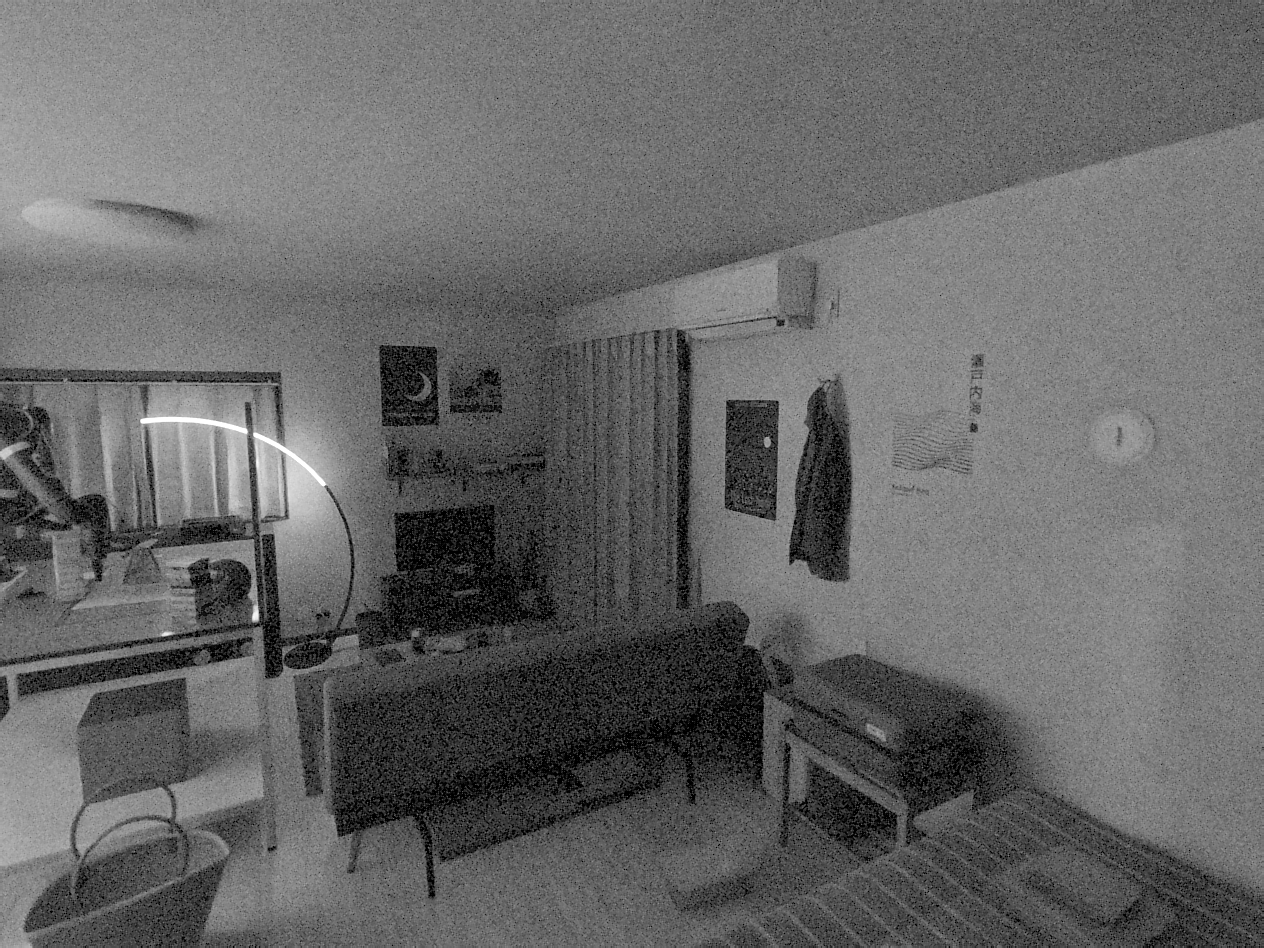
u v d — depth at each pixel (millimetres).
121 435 4098
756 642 3388
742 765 3136
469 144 1759
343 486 4719
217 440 4365
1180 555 1800
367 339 4702
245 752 2832
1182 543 1794
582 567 4865
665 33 1218
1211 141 1692
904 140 1737
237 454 4401
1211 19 1176
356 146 1771
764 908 2266
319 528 4669
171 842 2130
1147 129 1668
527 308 5160
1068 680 2071
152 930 1912
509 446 5292
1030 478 2138
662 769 2937
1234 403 1682
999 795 2292
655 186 2120
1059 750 2107
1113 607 1950
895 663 2642
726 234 2764
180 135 1693
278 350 4439
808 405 2808
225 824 2715
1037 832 1917
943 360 2381
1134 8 1142
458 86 1426
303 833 2658
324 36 1225
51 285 3845
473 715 2363
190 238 2814
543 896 2322
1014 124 1635
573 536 4848
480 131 1671
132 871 2071
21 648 2190
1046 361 2074
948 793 2150
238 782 2614
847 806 2569
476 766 2474
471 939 2141
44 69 1348
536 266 3452
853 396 2749
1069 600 2055
